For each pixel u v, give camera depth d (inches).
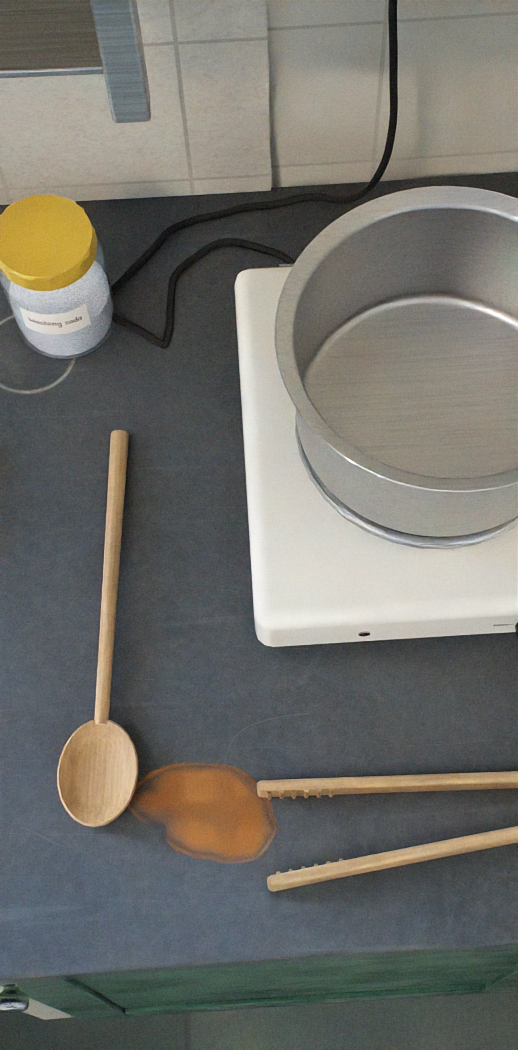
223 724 37.10
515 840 35.29
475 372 37.63
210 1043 66.44
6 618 38.38
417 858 34.91
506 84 40.78
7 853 35.81
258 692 37.45
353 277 36.44
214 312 42.32
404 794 36.31
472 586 35.69
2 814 36.21
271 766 36.63
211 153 42.24
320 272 34.65
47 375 41.48
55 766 36.70
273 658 37.84
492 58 39.74
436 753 36.74
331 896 35.29
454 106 41.49
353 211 34.64
